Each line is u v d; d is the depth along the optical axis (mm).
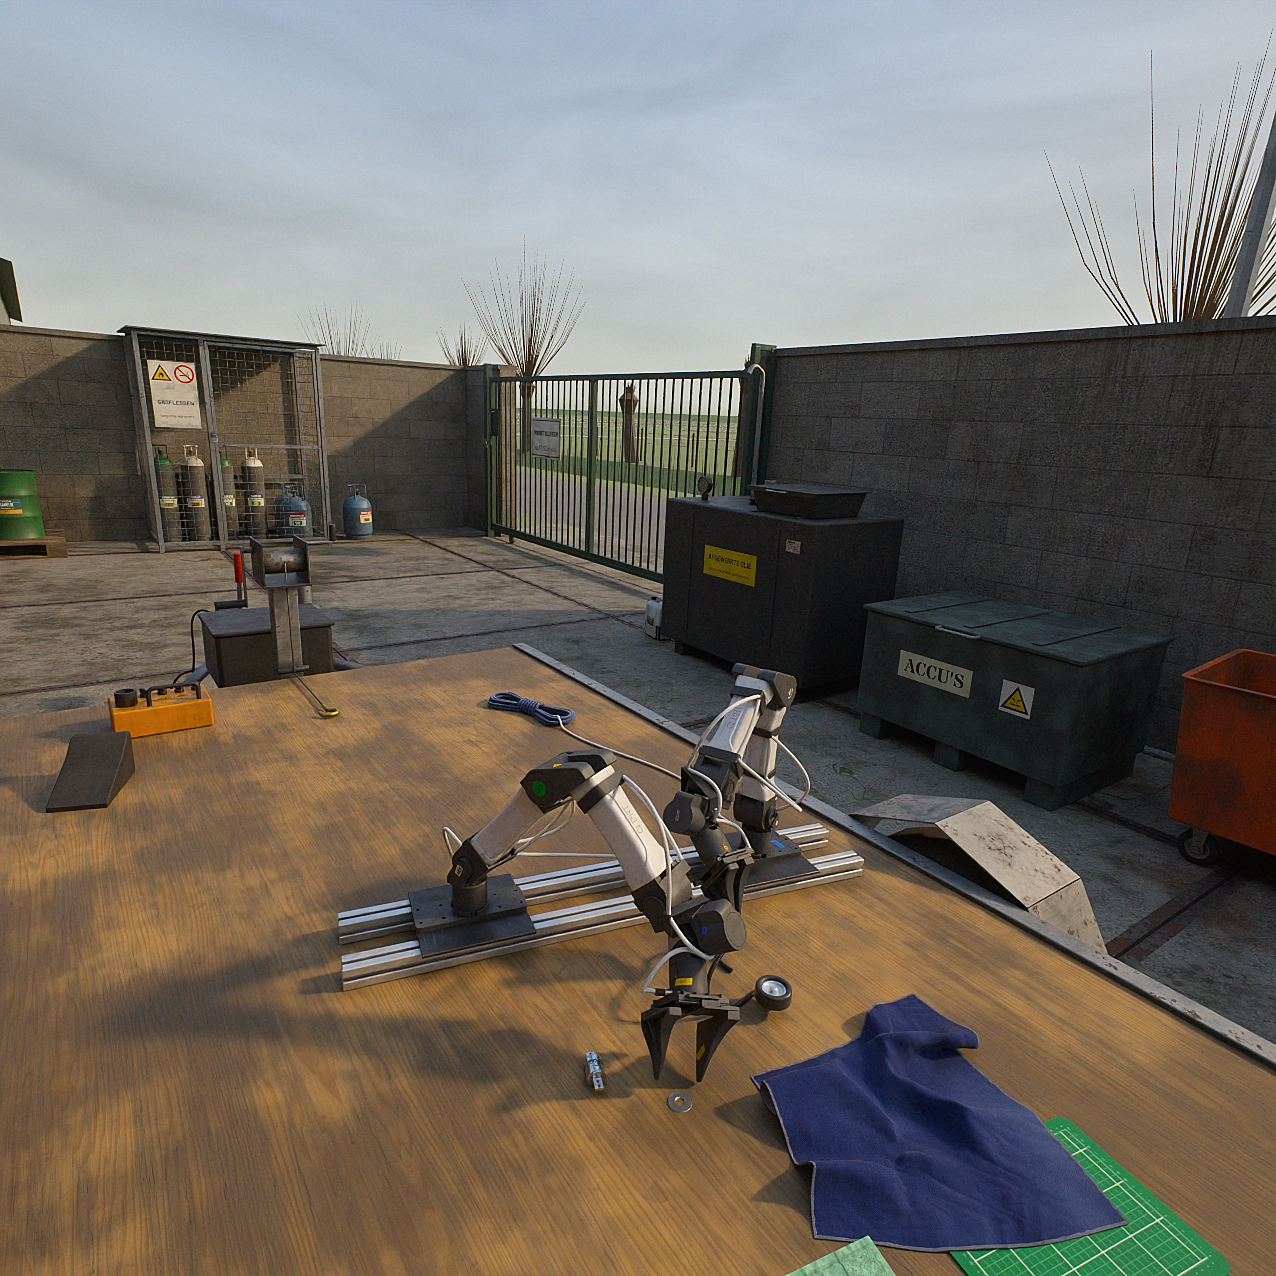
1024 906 1611
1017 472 4291
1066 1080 1211
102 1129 1066
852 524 4146
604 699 2709
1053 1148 1092
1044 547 4222
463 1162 1034
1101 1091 1196
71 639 4836
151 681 4193
